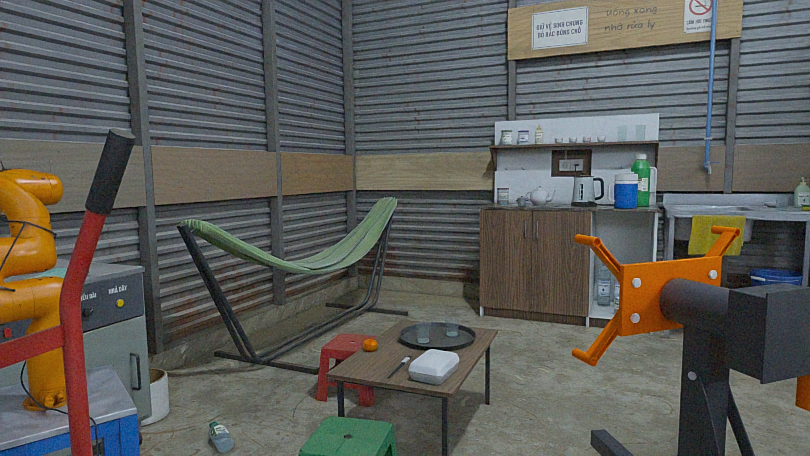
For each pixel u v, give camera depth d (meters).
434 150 4.557
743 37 3.527
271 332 3.577
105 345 1.891
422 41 4.476
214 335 3.221
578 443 2.081
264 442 2.119
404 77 4.603
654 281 1.187
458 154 4.365
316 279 4.410
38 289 1.213
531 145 3.858
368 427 1.713
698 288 1.117
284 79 3.905
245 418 2.328
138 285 2.013
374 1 4.628
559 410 2.368
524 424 2.242
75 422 0.708
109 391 1.330
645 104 3.814
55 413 1.211
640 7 3.683
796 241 3.523
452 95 4.414
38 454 1.122
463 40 4.350
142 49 2.687
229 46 3.399
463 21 4.333
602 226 3.892
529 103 4.165
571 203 3.709
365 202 4.882
